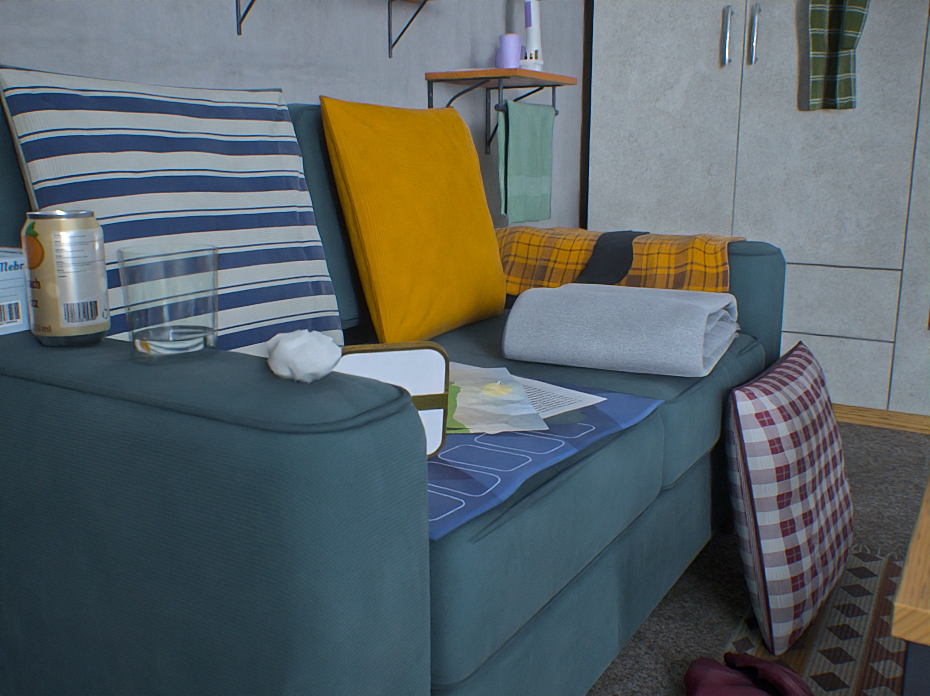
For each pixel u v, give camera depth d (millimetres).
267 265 1153
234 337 1101
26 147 984
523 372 1342
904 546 1770
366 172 1414
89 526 714
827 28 2351
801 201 2498
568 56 2756
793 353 1620
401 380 854
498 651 828
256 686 644
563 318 1336
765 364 1678
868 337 2471
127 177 1019
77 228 765
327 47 1809
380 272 1427
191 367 698
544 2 2584
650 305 1312
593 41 2725
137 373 698
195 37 1522
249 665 644
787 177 2505
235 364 710
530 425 1035
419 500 673
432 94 2141
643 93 2674
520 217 2148
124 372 705
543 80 2114
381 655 649
